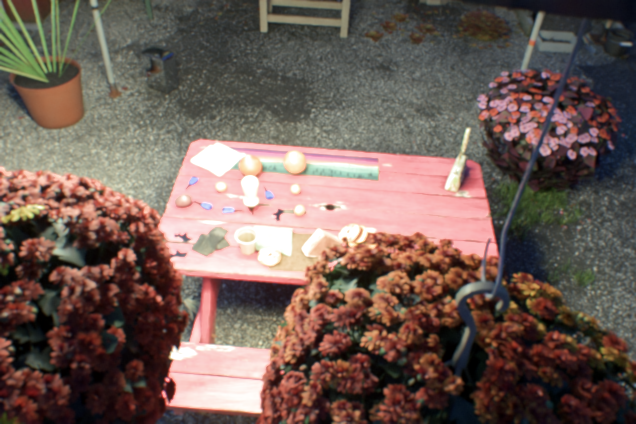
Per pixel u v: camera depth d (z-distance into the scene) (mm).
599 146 3483
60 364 701
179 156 3979
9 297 728
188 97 4528
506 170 4002
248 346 2899
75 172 3818
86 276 790
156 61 4374
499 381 705
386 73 4923
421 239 1023
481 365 772
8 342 684
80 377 705
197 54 5024
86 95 4480
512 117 3528
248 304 3091
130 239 972
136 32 5276
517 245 3497
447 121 4435
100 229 848
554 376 739
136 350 827
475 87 4814
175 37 5237
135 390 785
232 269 2337
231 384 2331
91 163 3893
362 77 4856
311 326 813
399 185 2762
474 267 1008
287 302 3105
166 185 3758
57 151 3966
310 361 802
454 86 4812
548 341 790
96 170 3839
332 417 708
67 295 773
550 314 858
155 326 875
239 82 4721
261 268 2348
